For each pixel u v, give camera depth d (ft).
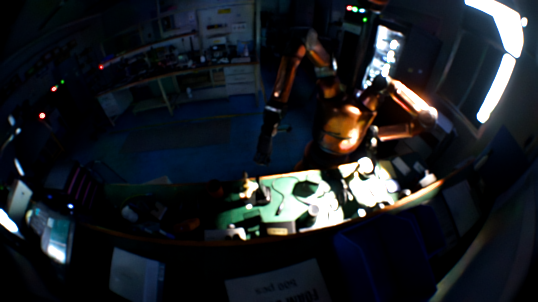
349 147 3.158
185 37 6.244
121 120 7.896
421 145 4.422
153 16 11.748
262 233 1.685
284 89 1.857
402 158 3.322
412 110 1.919
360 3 1.734
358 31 5.971
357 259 0.746
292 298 0.640
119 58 5.739
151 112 8.368
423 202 1.256
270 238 1.145
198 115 8.057
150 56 8.345
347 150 3.231
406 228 0.819
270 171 5.804
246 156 6.253
